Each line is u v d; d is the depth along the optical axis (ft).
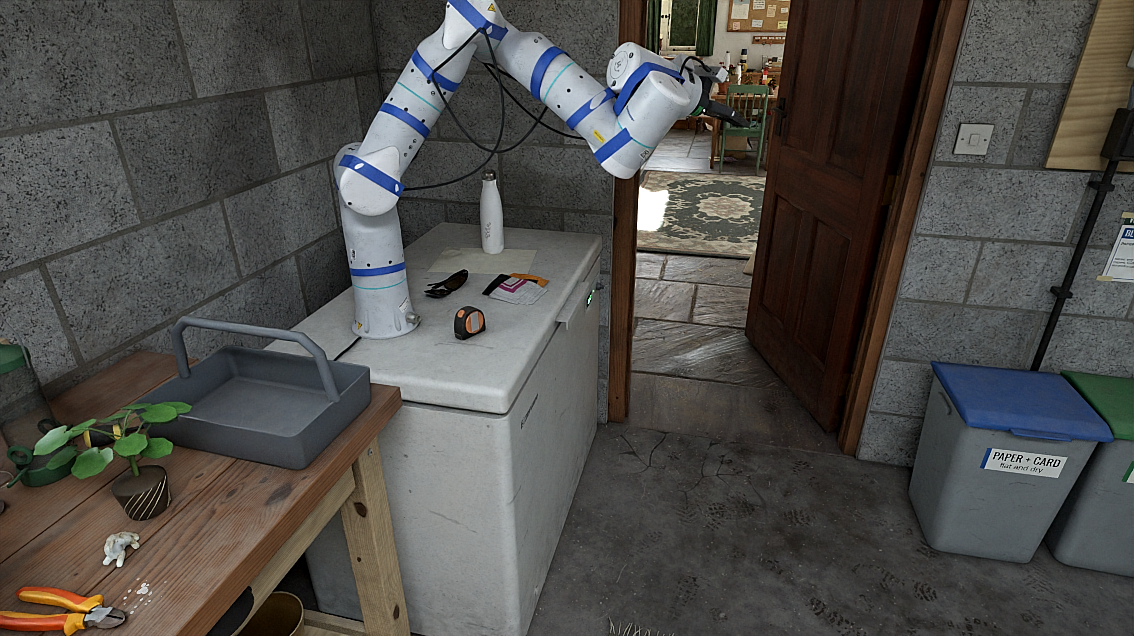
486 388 4.158
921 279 6.640
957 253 6.444
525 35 4.155
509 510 4.610
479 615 5.162
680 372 9.673
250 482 3.177
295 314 6.086
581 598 5.954
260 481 3.184
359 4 6.579
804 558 6.388
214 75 4.837
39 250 3.721
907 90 6.332
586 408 7.215
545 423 5.331
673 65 4.226
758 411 8.731
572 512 6.970
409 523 4.877
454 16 3.926
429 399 4.281
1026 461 5.761
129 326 4.351
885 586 6.080
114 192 4.142
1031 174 5.985
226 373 3.972
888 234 6.748
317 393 3.883
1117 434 5.505
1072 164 5.814
